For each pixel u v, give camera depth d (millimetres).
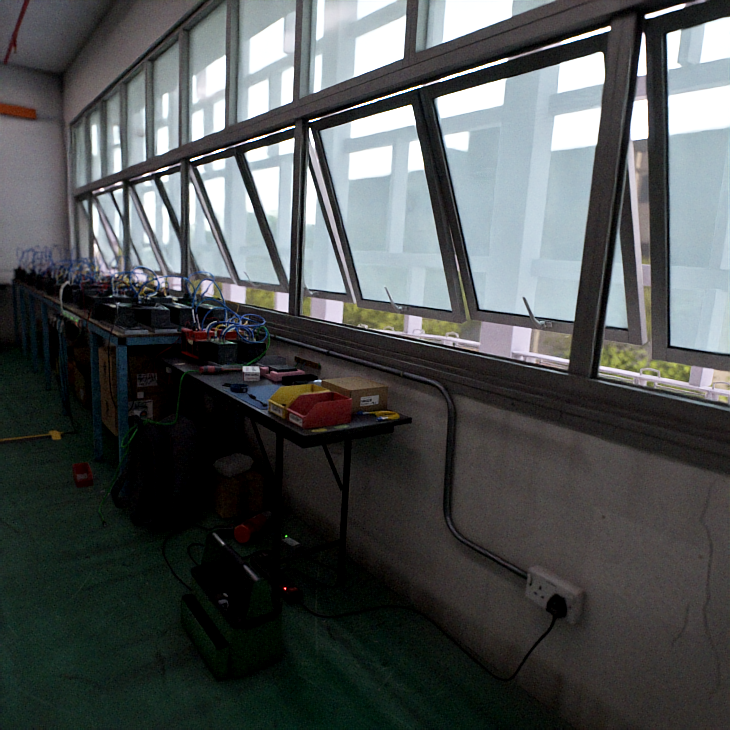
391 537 1997
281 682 1533
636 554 1267
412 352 1886
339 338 2222
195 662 1588
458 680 1578
